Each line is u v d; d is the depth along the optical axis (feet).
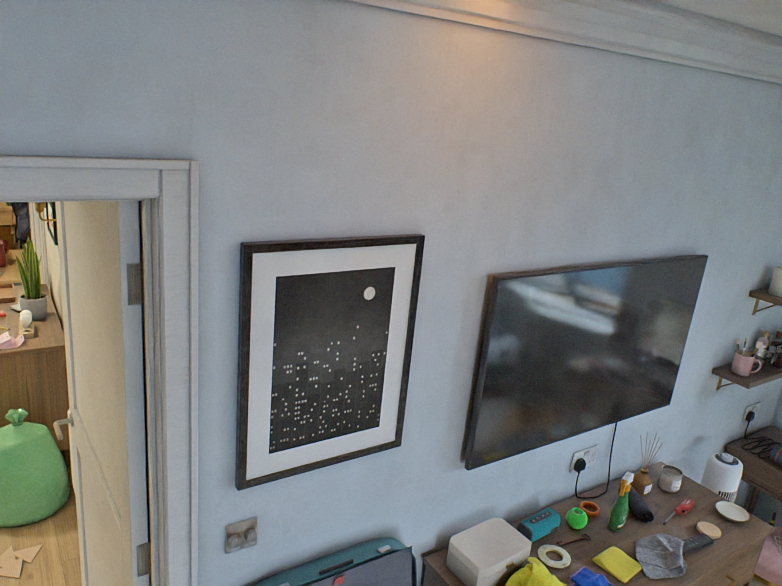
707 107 7.105
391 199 5.093
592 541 7.143
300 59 4.315
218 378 4.722
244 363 4.716
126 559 5.457
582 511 7.348
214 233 4.357
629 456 8.587
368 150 4.834
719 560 7.033
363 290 5.148
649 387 7.948
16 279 17.549
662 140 6.833
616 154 6.477
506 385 6.351
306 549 5.767
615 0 5.367
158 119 3.928
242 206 4.410
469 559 6.216
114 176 3.828
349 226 4.950
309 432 5.292
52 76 3.548
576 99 5.911
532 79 5.532
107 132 3.791
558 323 6.510
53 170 3.637
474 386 6.363
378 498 6.089
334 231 4.888
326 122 4.567
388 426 5.786
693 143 7.169
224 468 4.999
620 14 5.629
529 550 6.479
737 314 9.065
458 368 6.150
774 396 10.758
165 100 3.917
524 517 7.449
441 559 6.634
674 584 6.598
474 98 5.244
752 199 8.294
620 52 5.988
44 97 3.557
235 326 4.667
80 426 7.095
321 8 4.286
